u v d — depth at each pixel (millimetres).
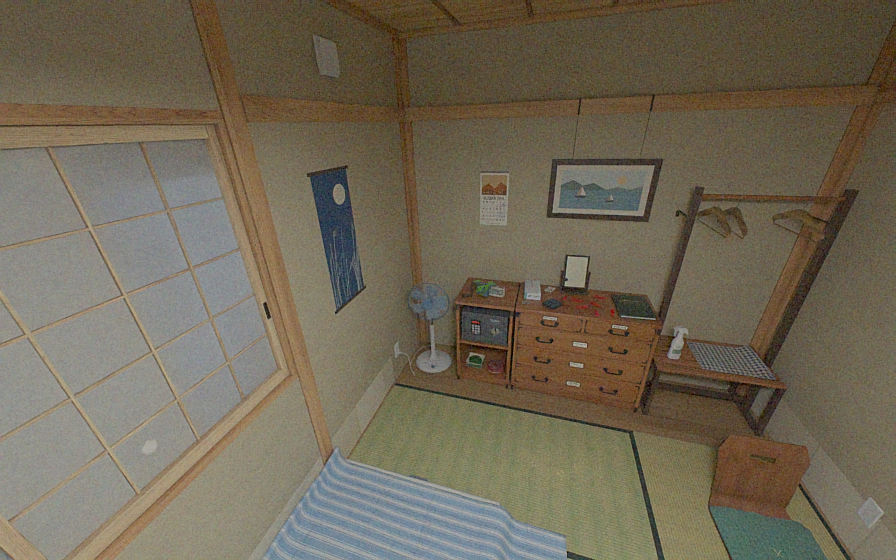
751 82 1776
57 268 789
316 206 1588
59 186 779
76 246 818
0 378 721
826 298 1840
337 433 1964
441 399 2535
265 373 1441
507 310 2456
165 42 921
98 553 902
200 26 994
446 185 2504
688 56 1805
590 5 1777
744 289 2209
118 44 824
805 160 1845
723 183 1998
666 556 1585
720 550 1601
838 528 1638
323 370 1771
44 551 816
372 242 2143
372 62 1937
